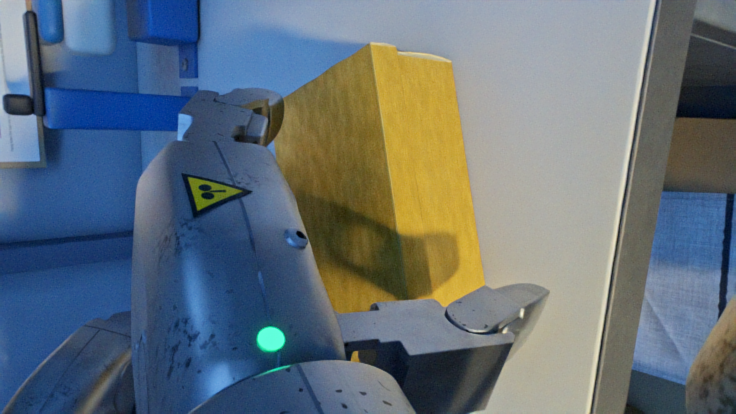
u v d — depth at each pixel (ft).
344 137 0.787
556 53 0.687
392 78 0.732
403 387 0.432
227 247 0.356
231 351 0.316
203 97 0.608
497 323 0.484
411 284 0.712
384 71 0.726
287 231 0.387
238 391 0.279
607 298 0.667
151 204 0.405
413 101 0.762
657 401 2.906
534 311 0.550
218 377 0.307
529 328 0.563
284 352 0.324
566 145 0.687
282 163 0.944
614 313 0.672
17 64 1.859
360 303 0.793
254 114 0.620
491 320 0.487
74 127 1.499
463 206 0.803
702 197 2.635
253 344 0.321
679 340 2.779
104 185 2.177
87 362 0.825
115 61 2.113
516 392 0.788
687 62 1.478
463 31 0.805
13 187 1.982
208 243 0.354
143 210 0.418
